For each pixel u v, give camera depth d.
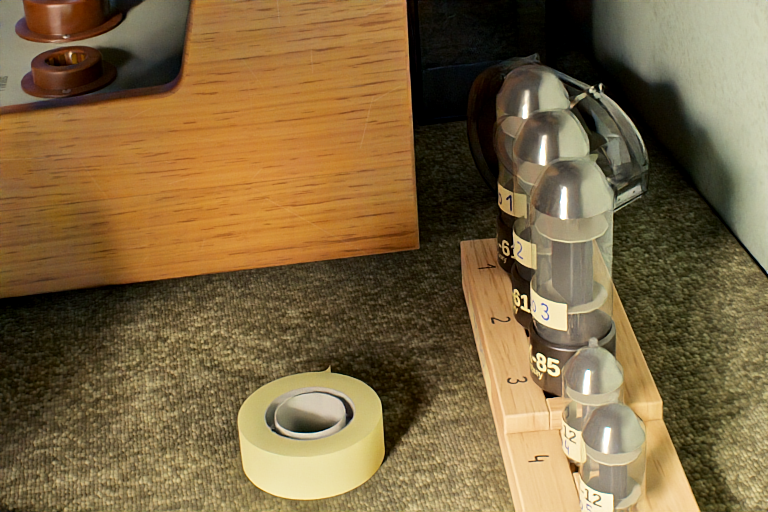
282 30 0.658
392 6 0.661
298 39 0.661
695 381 0.619
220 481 0.576
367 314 0.679
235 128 0.674
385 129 0.684
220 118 0.671
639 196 0.718
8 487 0.580
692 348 0.641
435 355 0.646
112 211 0.682
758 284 0.684
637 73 0.853
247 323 0.678
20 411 0.625
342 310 0.683
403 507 0.557
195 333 0.672
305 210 0.695
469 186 0.787
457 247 0.730
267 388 0.597
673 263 0.705
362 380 0.632
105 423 0.614
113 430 0.610
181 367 0.648
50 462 0.593
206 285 0.710
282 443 0.564
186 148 0.674
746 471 0.565
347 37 0.664
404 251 0.729
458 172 0.802
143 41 0.754
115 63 0.729
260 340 0.664
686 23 0.763
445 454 0.584
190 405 0.623
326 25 0.660
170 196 0.683
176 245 0.693
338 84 0.672
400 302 0.687
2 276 0.687
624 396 0.572
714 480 0.561
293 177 0.688
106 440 0.604
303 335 0.666
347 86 0.673
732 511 0.545
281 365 0.646
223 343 0.664
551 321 0.561
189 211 0.687
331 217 0.699
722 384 0.616
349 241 0.705
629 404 0.567
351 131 0.682
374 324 0.671
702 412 0.600
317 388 0.596
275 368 0.644
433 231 0.745
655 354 0.638
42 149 0.665
